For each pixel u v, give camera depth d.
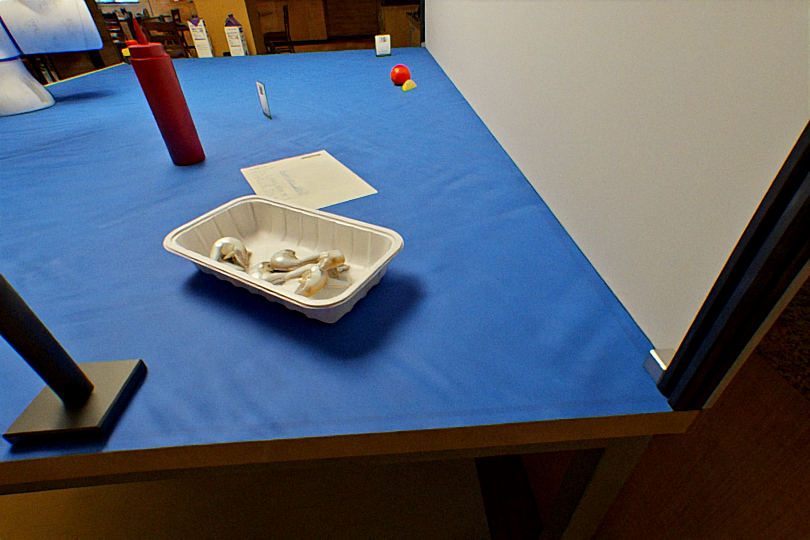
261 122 0.875
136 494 0.874
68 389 0.267
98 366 0.300
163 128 0.636
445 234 0.459
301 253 0.437
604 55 0.354
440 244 0.442
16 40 0.964
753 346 0.229
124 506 0.855
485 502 1.046
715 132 0.241
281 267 0.395
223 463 0.273
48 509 0.859
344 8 9.566
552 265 0.403
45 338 0.248
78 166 0.690
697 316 0.237
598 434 0.277
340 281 0.381
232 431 0.265
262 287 0.326
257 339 0.334
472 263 0.411
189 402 0.285
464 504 0.831
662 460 0.471
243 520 0.822
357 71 1.339
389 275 0.400
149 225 0.505
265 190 0.577
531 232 0.456
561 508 0.410
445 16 1.184
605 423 0.269
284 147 0.731
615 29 0.336
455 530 0.792
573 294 0.365
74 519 0.840
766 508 0.344
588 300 0.357
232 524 0.816
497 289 0.375
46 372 0.255
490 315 0.347
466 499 0.838
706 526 0.413
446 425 0.263
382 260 0.348
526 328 0.332
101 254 0.453
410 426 0.263
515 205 0.511
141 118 0.942
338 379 0.297
